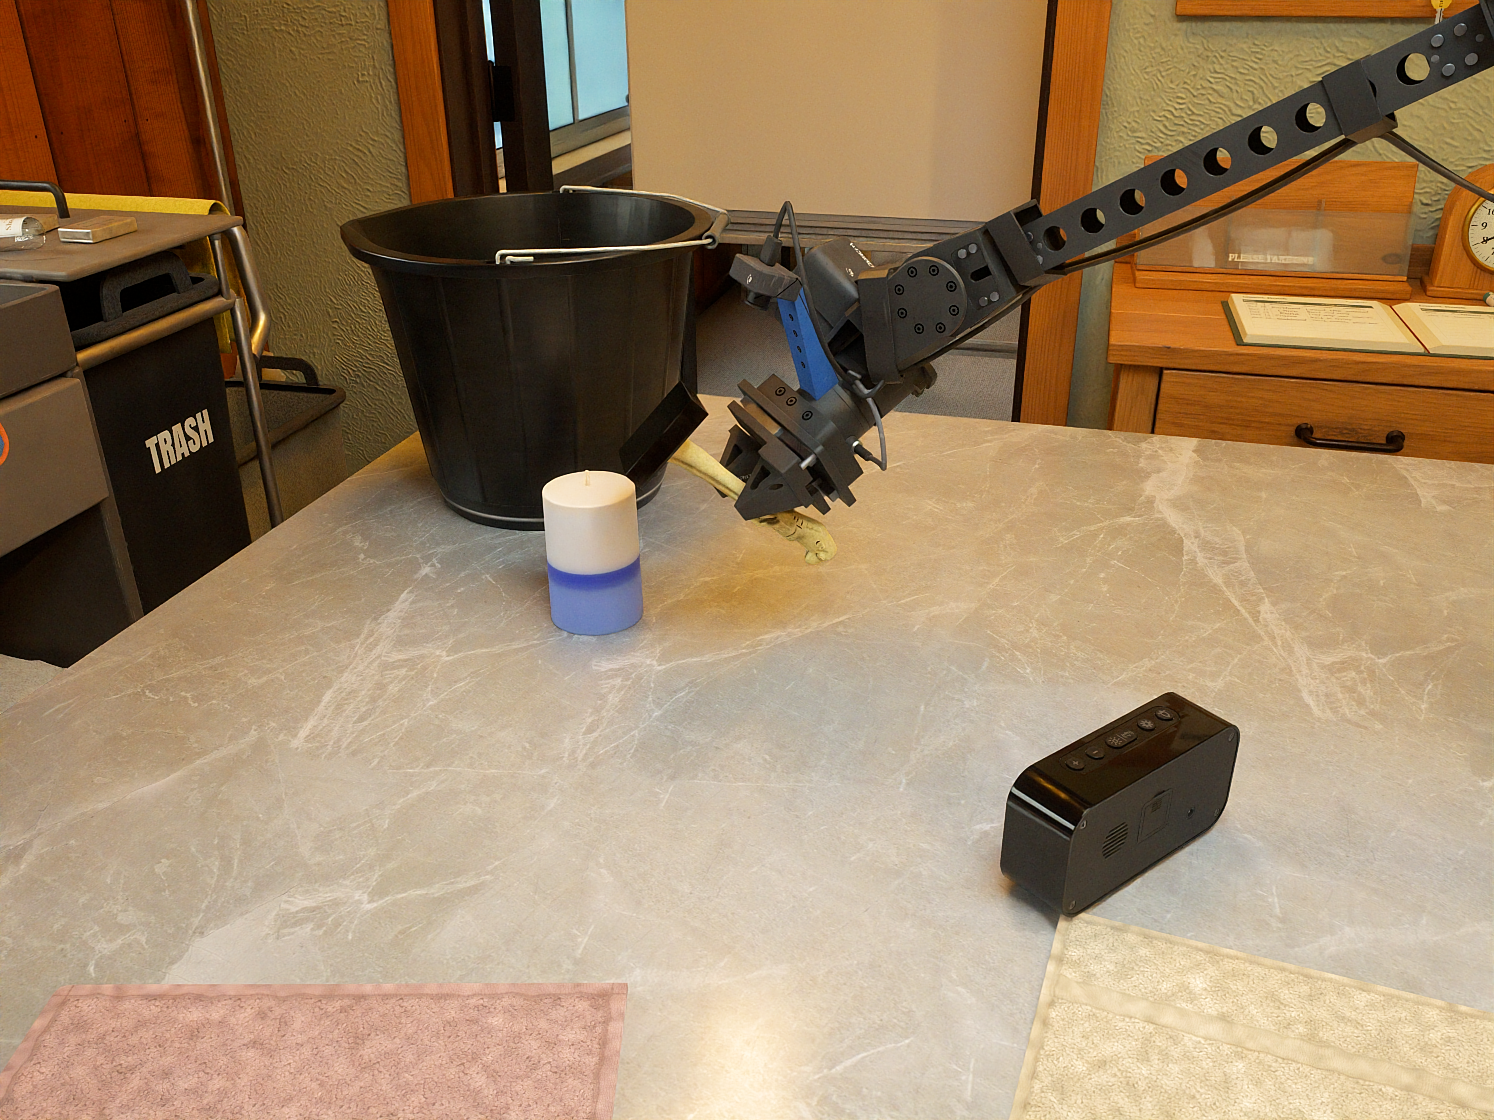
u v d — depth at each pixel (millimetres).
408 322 1106
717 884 744
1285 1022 640
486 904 730
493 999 659
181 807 814
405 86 1964
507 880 749
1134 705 912
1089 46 1683
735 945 699
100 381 1247
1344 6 1583
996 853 766
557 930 710
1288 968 674
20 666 1298
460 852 772
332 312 2196
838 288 887
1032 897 731
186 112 2020
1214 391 1447
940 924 712
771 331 4542
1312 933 702
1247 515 1206
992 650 983
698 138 2259
